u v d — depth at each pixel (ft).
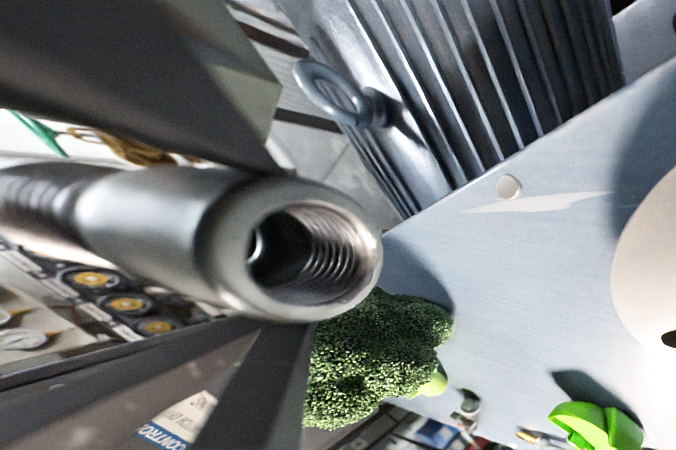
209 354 0.165
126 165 4.522
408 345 0.464
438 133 0.991
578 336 0.456
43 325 3.180
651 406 0.479
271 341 0.185
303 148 4.419
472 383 0.830
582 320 0.428
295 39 3.173
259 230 0.227
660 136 0.238
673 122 0.228
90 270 3.520
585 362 0.492
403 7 0.797
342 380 0.401
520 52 0.871
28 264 3.188
